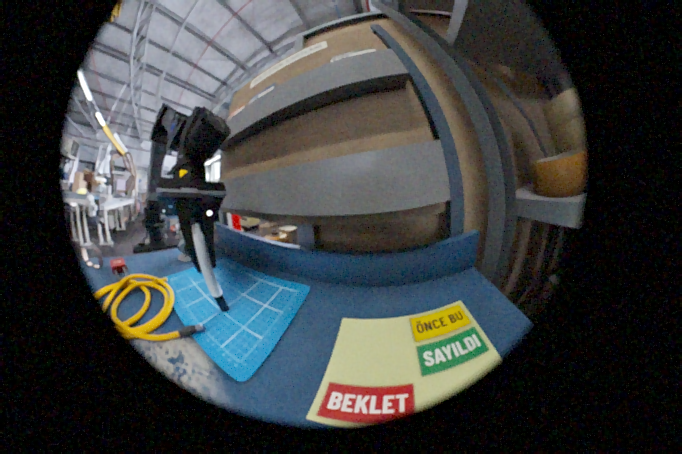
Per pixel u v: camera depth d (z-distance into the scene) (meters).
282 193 0.180
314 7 1.606
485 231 0.108
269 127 0.261
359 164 0.144
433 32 0.116
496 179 0.077
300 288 0.148
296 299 0.121
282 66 0.291
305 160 0.213
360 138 0.182
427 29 0.126
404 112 0.160
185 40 1.177
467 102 0.113
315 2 1.451
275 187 0.187
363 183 0.140
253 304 0.096
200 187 0.113
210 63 2.643
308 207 0.162
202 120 0.129
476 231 0.089
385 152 0.134
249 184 0.214
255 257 0.232
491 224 0.076
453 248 0.100
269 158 0.247
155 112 2.748
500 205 0.064
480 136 0.104
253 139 0.279
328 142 0.201
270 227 2.211
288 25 2.123
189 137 0.116
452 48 0.099
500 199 0.066
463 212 0.114
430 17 0.173
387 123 0.169
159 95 1.196
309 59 0.253
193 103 4.246
